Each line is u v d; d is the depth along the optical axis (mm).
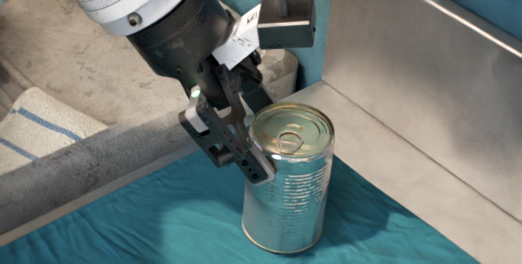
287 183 780
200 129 713
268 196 794
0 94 1164
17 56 1239
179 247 830
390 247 848
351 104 1013
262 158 762
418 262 836
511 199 884
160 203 872
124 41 1283
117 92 1193
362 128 982
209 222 857
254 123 798
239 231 850
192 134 717
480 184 909
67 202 927
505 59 829
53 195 909
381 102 978
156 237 838
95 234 835
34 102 1119
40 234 831
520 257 851
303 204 797
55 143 1081
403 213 884
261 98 820
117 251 821
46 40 1272
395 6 911
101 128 1108
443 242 858
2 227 884
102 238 832
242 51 731
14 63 1226
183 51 709
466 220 884
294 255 831
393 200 897
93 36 1288
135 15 678
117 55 1257
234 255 827
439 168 940
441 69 894
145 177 898
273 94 1069
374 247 847
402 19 910
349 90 1011
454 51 873
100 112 1159
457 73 880
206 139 719
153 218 856
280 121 803
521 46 824
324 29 1043
